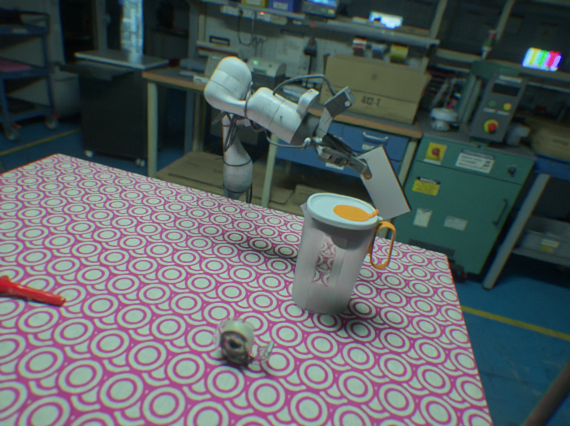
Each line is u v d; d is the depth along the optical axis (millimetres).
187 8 5685
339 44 2542
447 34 4973
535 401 1614
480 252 2169
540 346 1932
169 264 821
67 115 3667
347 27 2232
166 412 530
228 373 603
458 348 739
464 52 5114
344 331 729
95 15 3623
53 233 851
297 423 547
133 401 536
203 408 544
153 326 662
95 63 2642
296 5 2353
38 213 911
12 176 1049
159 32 5950
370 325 755
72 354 587
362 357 678
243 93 831
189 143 3097
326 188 2555
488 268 2547
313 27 2221
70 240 838
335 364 654
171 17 5607
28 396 518
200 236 938
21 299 667
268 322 716
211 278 803
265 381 601
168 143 3659
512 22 4763
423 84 1989
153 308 700
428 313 819
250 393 578
